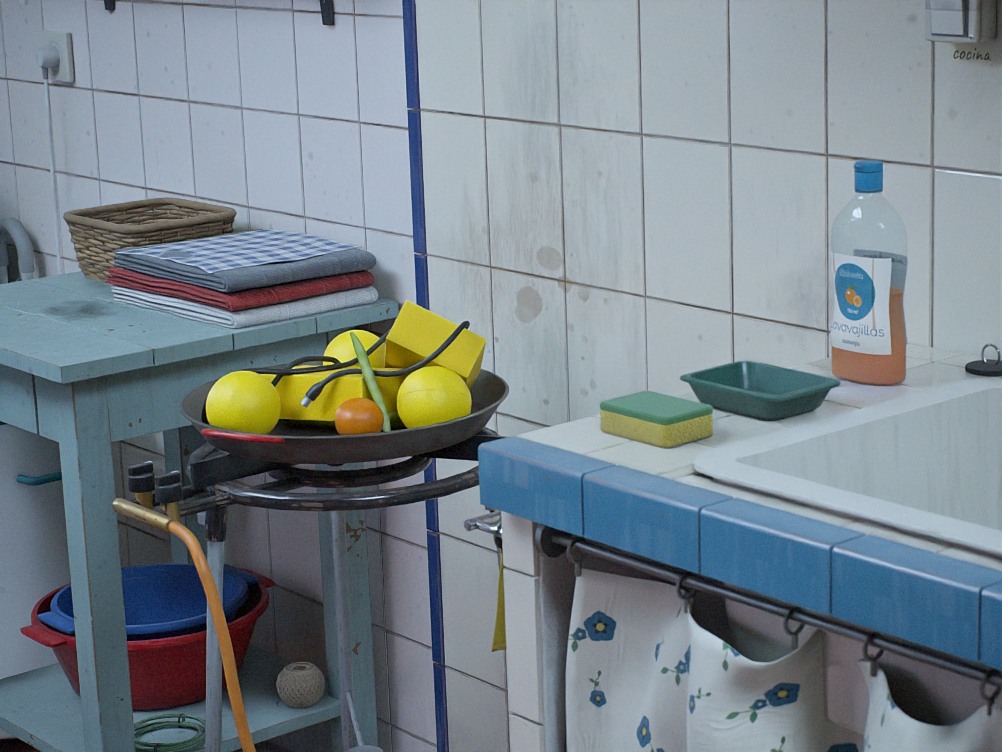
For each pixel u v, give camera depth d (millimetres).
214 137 3537
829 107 2531
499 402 2722
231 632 3337
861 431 2124
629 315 2854
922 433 2180
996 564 1746
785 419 2195
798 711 1939
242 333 3062
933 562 1755
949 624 1722
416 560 3313
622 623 2132
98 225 3385
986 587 1695
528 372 3032
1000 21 2328
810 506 1918
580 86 2849
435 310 3170
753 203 2650
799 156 2580
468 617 3238
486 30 2973
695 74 2687
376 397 2708
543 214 2950
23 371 2978
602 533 2024
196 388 2845
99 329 3108
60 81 3888
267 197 3450
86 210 3510
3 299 3342
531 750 2206
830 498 1890
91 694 3079
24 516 3631
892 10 2436
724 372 2287
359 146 3242
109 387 3004
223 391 2692
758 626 2005
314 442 2601
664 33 2716
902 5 2425
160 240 3368
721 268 2710
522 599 2174
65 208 3955
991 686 1805
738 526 1884
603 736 2164
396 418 2741
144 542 3946
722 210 2691
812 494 1903
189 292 3135
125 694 3093
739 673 1929
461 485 2671
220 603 2528
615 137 2816
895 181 2475
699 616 2307
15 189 4089
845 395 2273
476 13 2983
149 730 3264
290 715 3310
